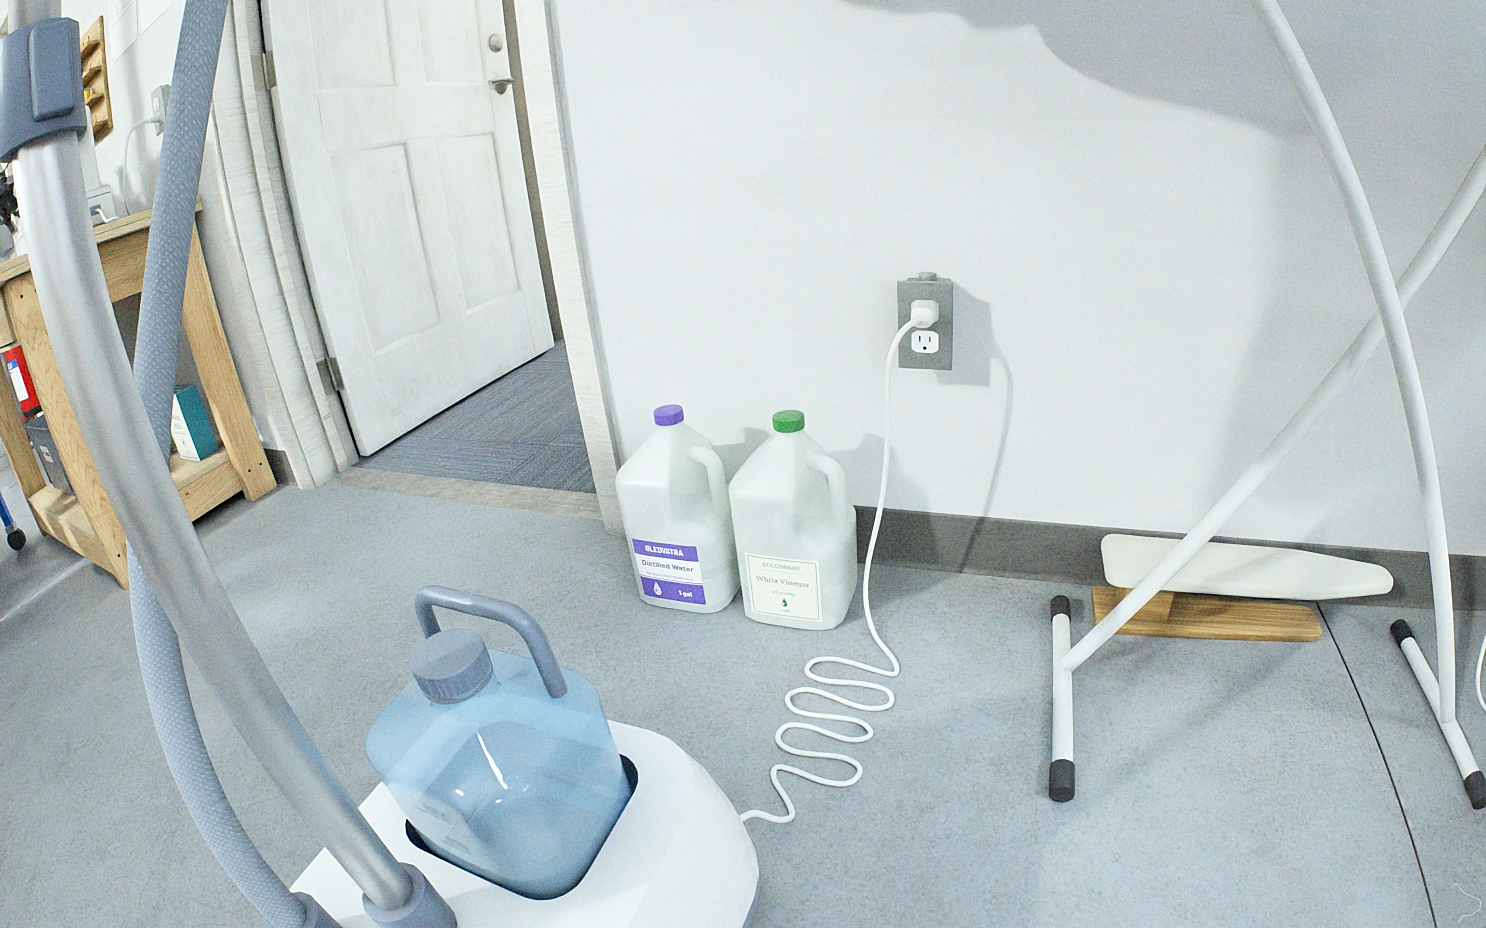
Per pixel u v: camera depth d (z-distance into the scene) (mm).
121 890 511
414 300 1726
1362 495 778
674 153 872
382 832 412
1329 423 756
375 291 1588
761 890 601
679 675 887
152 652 257
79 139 858
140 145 1193
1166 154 687
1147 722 732
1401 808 537
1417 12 479
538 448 1599
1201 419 819
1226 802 611
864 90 763
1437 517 505
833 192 838
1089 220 755
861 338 921
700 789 461
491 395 2000
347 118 1390
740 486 882
